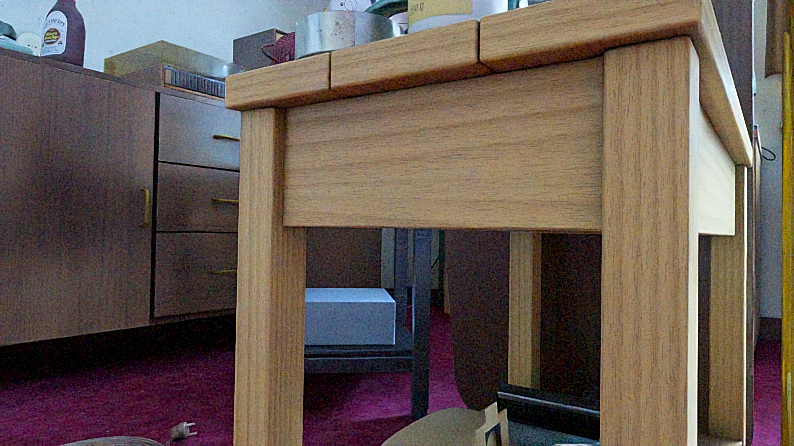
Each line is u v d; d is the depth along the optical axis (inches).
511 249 39.06
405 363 47.13
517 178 13.95
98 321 52.67
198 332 82.82
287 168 18.73
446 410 26.54
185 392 53.86
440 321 99.90
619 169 12.07
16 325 46.99
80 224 51.28
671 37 11.59
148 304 56.85
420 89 15.71
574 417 29.60
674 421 11.32
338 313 49.07
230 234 65.36
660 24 11.22
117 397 51.90
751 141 32.83
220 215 64.17
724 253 31.58
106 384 56.14
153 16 77.00
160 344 75.94
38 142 48.35
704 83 15.07
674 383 11.34
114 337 72.32
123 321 54.68
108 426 44.30
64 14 52.44
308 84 16.90
